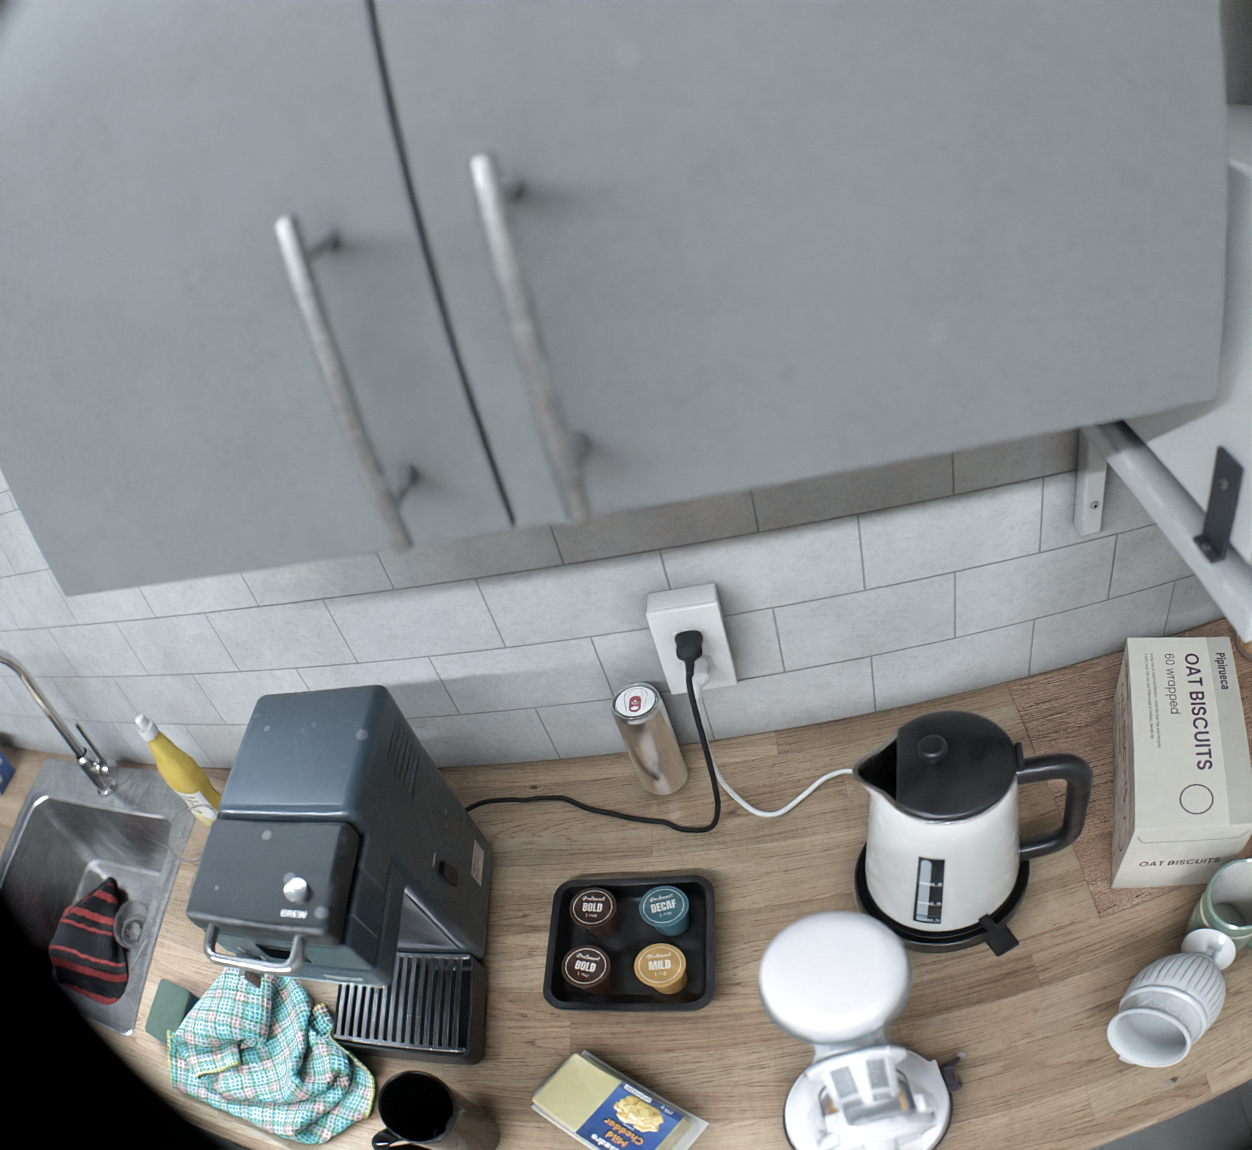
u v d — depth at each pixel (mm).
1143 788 649
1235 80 623
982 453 791
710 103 323
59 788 885
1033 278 372
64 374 340
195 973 632
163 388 355
